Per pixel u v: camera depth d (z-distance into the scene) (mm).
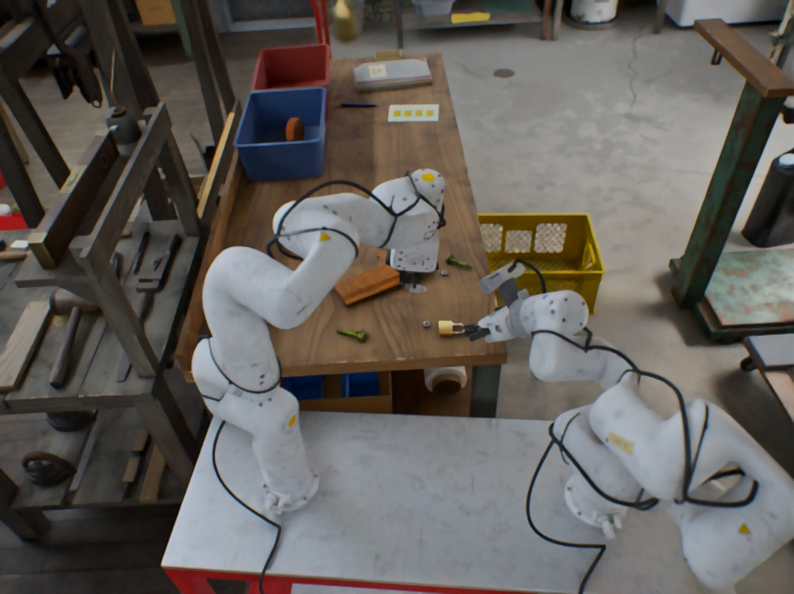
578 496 1228
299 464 1225
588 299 2584
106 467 1974
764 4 4651
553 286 2544
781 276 2617
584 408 1065
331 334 1471
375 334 1463
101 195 1450
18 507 1890
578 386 2380
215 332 953
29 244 1215
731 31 2212
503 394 2371
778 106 1960
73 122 4194
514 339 2571
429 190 1185
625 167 3453
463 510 1263
